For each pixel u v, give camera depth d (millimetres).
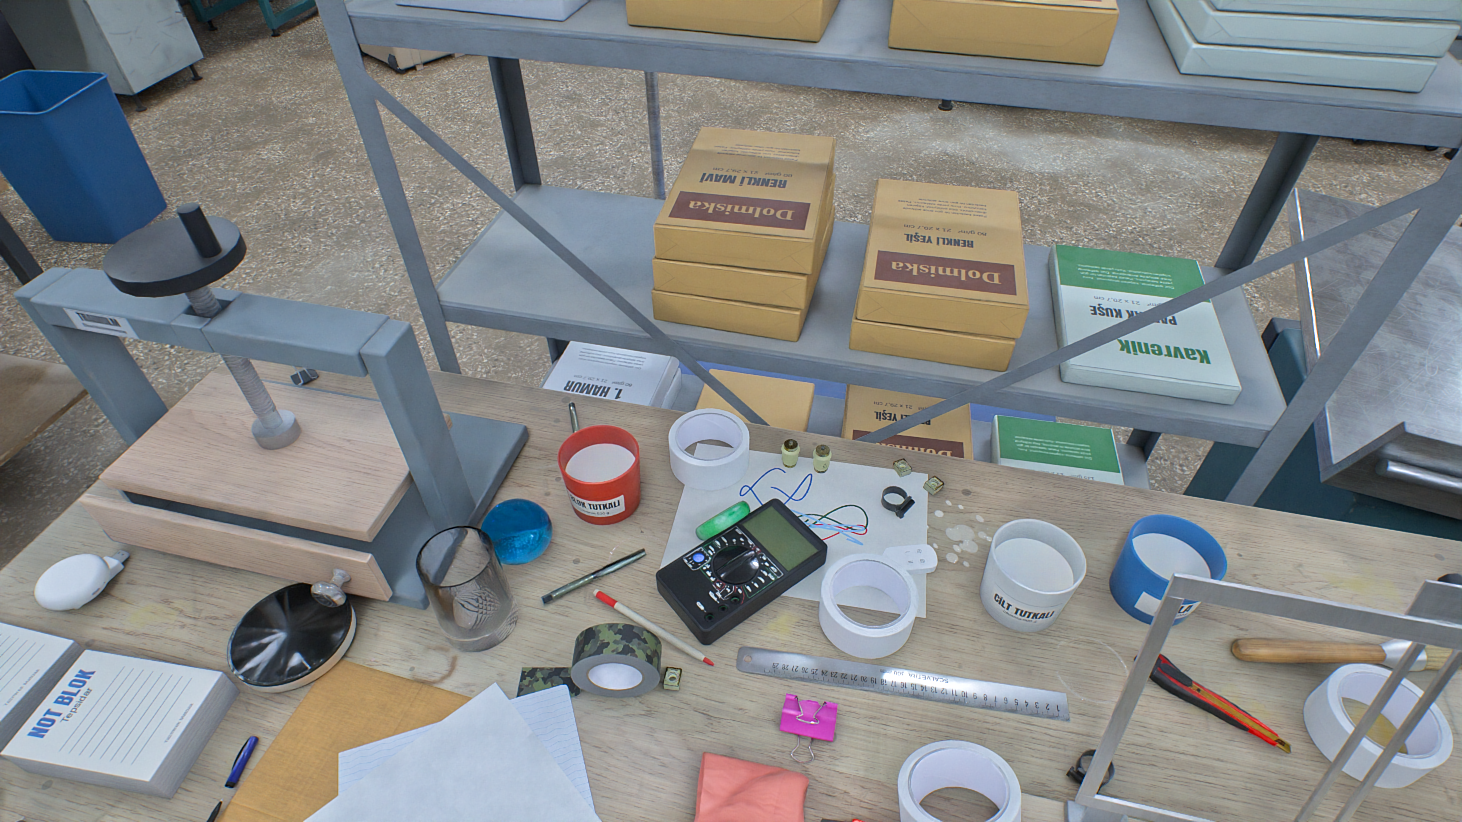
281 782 733
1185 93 756
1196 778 740
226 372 1145
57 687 760
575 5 895
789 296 1071
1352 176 3426
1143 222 3156
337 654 809
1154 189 3344
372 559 795
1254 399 1033
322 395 925
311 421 895
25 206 3237
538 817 713
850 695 797
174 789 728
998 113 3874
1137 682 595
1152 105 770
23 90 2924
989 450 1518
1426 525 1279
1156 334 1081
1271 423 1002
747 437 988
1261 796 728
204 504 823
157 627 851
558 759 751
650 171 3453
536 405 1097
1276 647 811
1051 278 1213
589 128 3753
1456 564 910
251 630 823
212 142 3646
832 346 1109
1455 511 1168
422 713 780
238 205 3244
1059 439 1456
